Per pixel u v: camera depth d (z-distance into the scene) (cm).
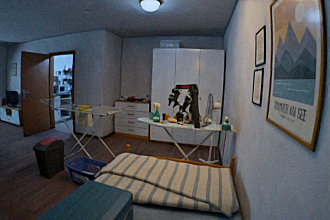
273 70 91.6
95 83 373.4
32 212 135.3
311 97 52.3
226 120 181.2
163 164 168.9
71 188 190.5
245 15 161.2
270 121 91.0
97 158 284.9
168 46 365.5
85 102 385.1
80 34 372.6
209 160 277.9
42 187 180.3
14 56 444.9
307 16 52.2
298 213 48.8
